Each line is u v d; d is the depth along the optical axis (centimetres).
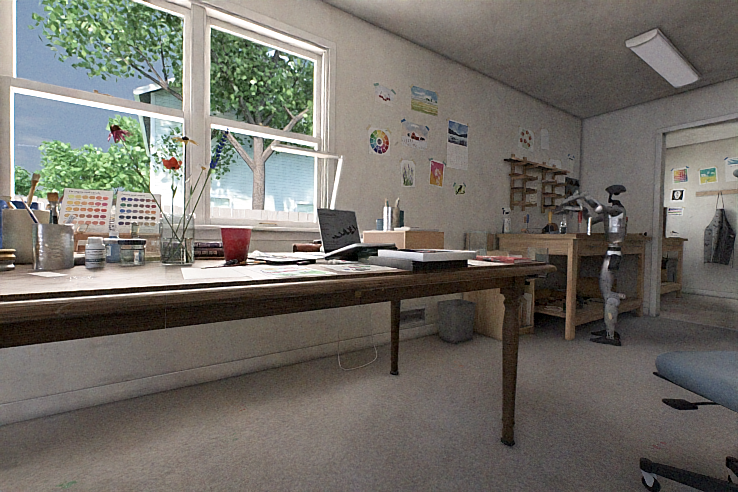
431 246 141.0
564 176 392.1
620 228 254.9
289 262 96.4
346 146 225.0
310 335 214.2
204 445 125.9
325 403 159.0
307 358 212.4
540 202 364.2
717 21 224.5
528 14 221.0
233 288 59.5
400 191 252.6
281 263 94.6
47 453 119.7
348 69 224.2
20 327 51.2
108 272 72.1
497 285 119.4
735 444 132.0
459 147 288.1
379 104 239.3
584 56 270.4
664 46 246.5
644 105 358.4
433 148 270.8
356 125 229.0
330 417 146.8
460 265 97.9
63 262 77.5
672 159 527.4
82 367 151.0
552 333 283.6
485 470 114.9
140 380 162.7
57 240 76.4
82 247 110.1
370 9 218.8
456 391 173.7
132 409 150.5
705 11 214.9
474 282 112.1
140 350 163.2
